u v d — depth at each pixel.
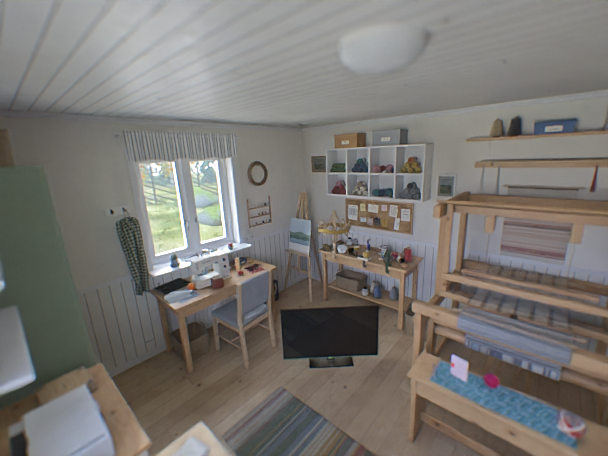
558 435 1.454
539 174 2.568
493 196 2.704
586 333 1.869
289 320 2.748
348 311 2.734
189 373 2.767
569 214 1.865
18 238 1.571
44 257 1.663
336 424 2.193
